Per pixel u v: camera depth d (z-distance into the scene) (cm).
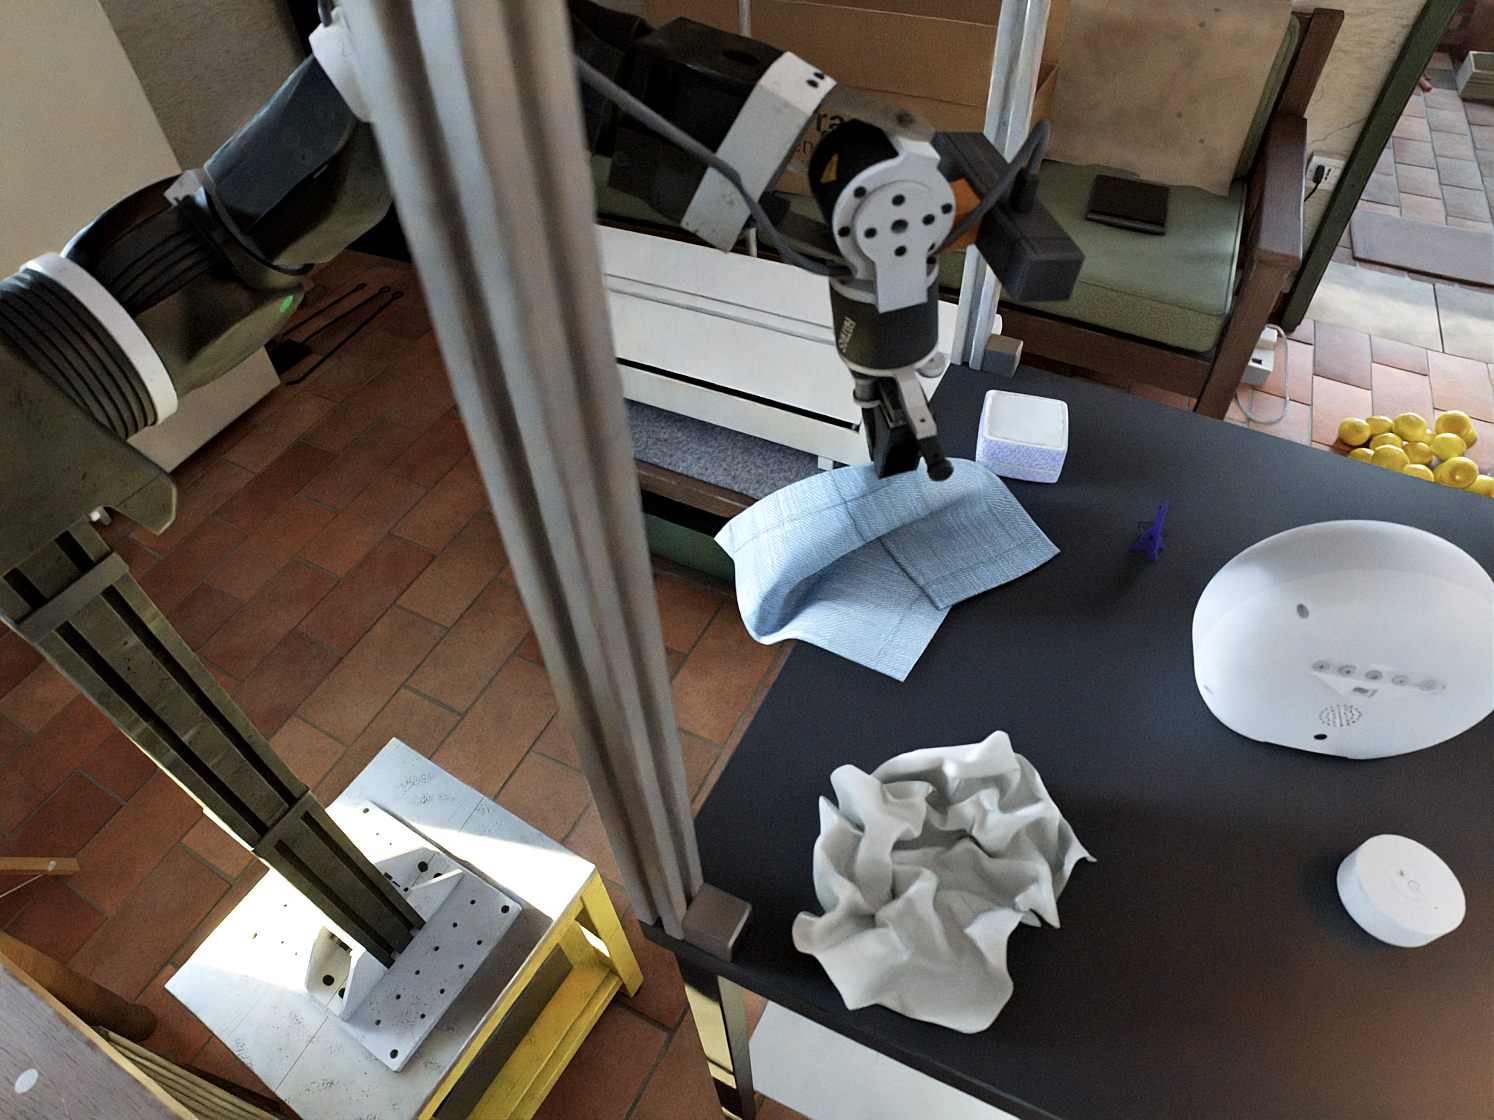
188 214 42.0
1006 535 66.7
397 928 85.6
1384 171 310.5
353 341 251.6
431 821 99.3
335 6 238.0
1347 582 44.7
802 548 60.9
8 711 167.1
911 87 178.2
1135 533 66.7
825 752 55.3
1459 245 270.2
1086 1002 44.2
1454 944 44.9
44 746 161.2
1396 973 44.0
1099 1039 42.9
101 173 170.7
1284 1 190.5
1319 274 224.3
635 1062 122.3
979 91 171.9
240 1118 81.6
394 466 212.6
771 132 37.0
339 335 254.3
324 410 229.5
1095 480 70.8
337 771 156.3
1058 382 79.7
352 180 42.2
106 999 116.1
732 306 134.9
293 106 40.0
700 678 167.8
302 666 172.7
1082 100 214.8
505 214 16.5
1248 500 68.6
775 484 137.2
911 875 47.6
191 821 149.9
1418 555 44.6
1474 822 49.4
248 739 60.0
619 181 41.0
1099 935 46.5
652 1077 120.8
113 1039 86.9
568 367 21.4
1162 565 64.4
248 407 224.7
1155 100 206.5
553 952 109.8
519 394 20.0
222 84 246.5
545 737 160.1
